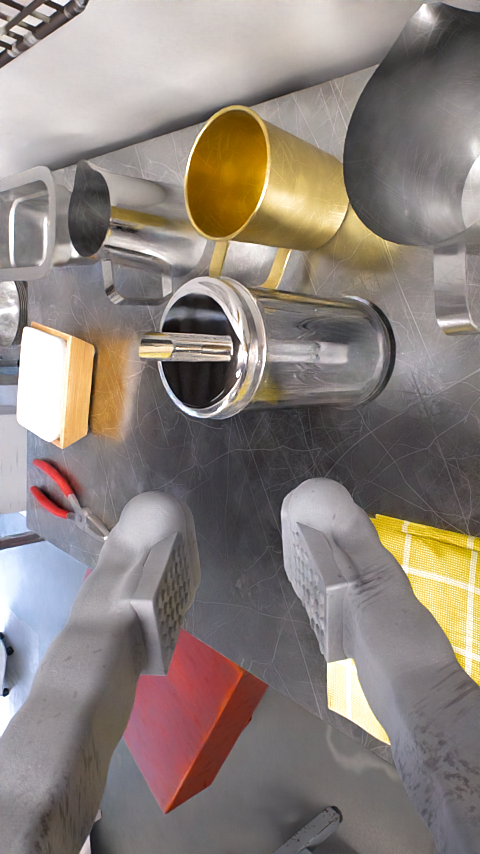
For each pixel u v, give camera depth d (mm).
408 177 300
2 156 675
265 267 450
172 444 549
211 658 1424
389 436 380
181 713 1528
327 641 142
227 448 494
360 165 276
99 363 636
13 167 721
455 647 350
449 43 246
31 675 3040
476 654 340
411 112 280
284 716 1728
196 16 347
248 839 1878
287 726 1721
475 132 309
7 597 3212
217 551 512
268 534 465
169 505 158
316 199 367
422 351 360
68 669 121
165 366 322
